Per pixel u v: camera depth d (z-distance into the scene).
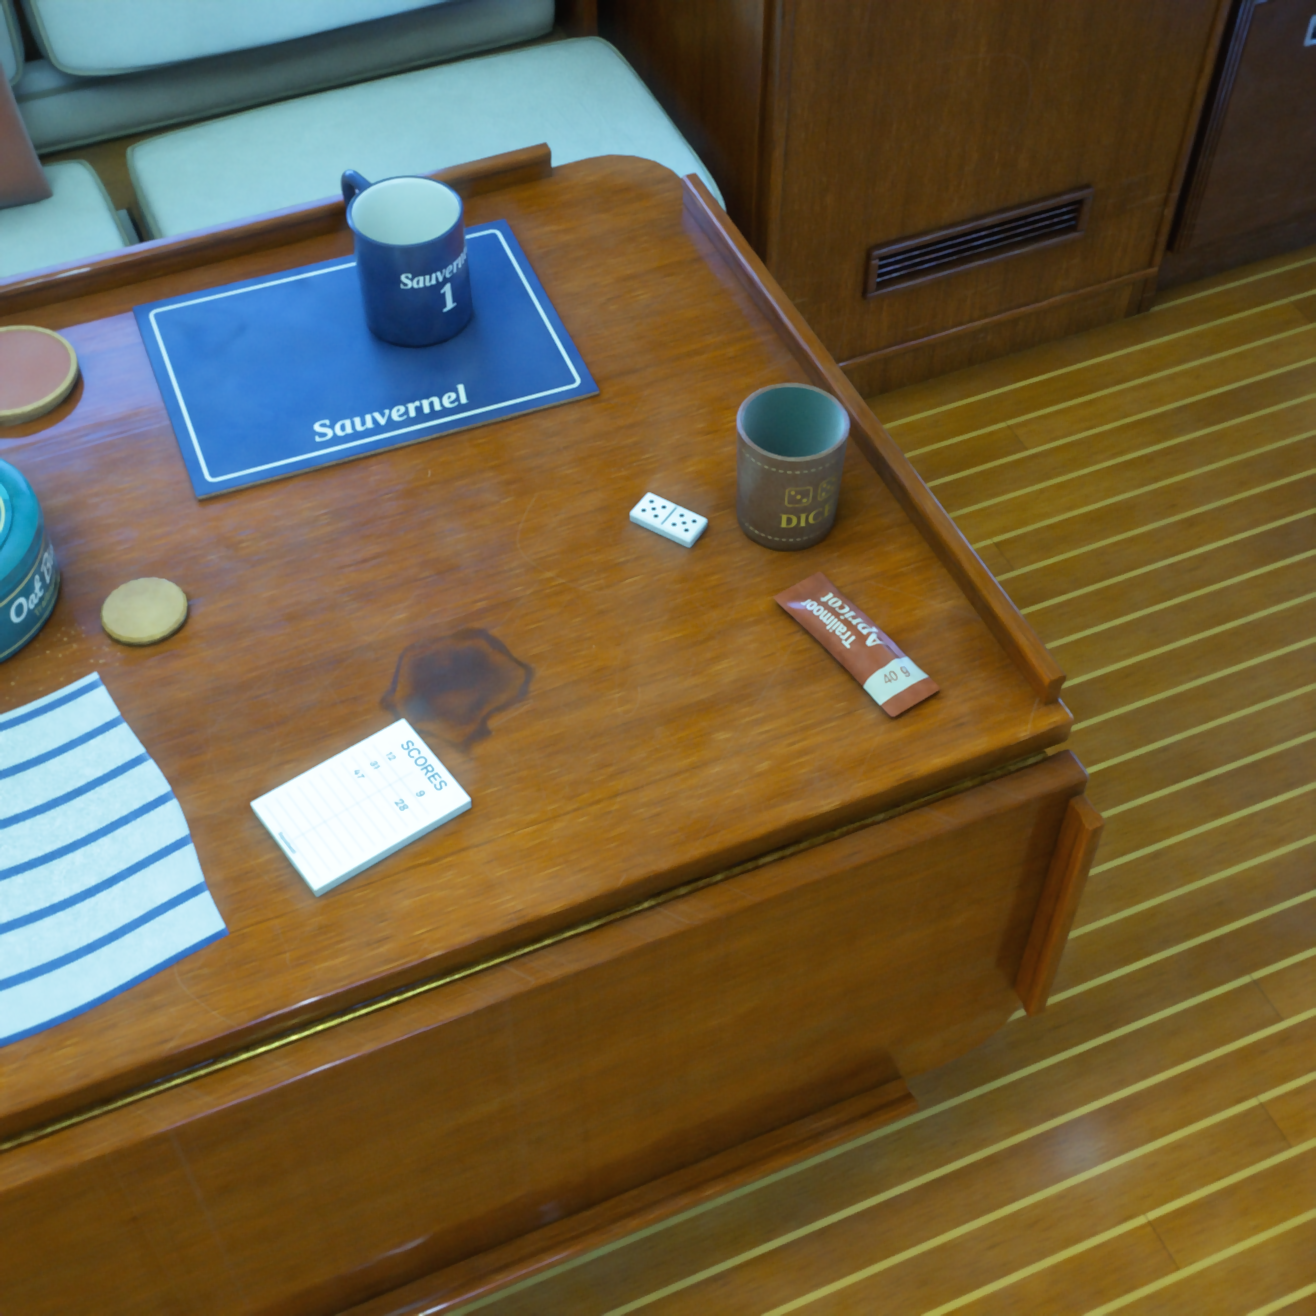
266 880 1.083
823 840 1.130
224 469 1.286
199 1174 1.066
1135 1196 1.727
